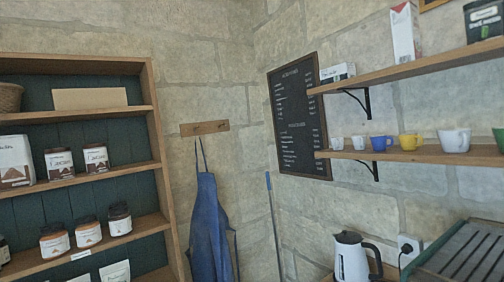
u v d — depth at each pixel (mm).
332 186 1317
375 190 1107
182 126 1426
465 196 826
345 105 1173
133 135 1284
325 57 1234
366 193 1145
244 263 1647
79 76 1165
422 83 886
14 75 1041
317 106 1308
